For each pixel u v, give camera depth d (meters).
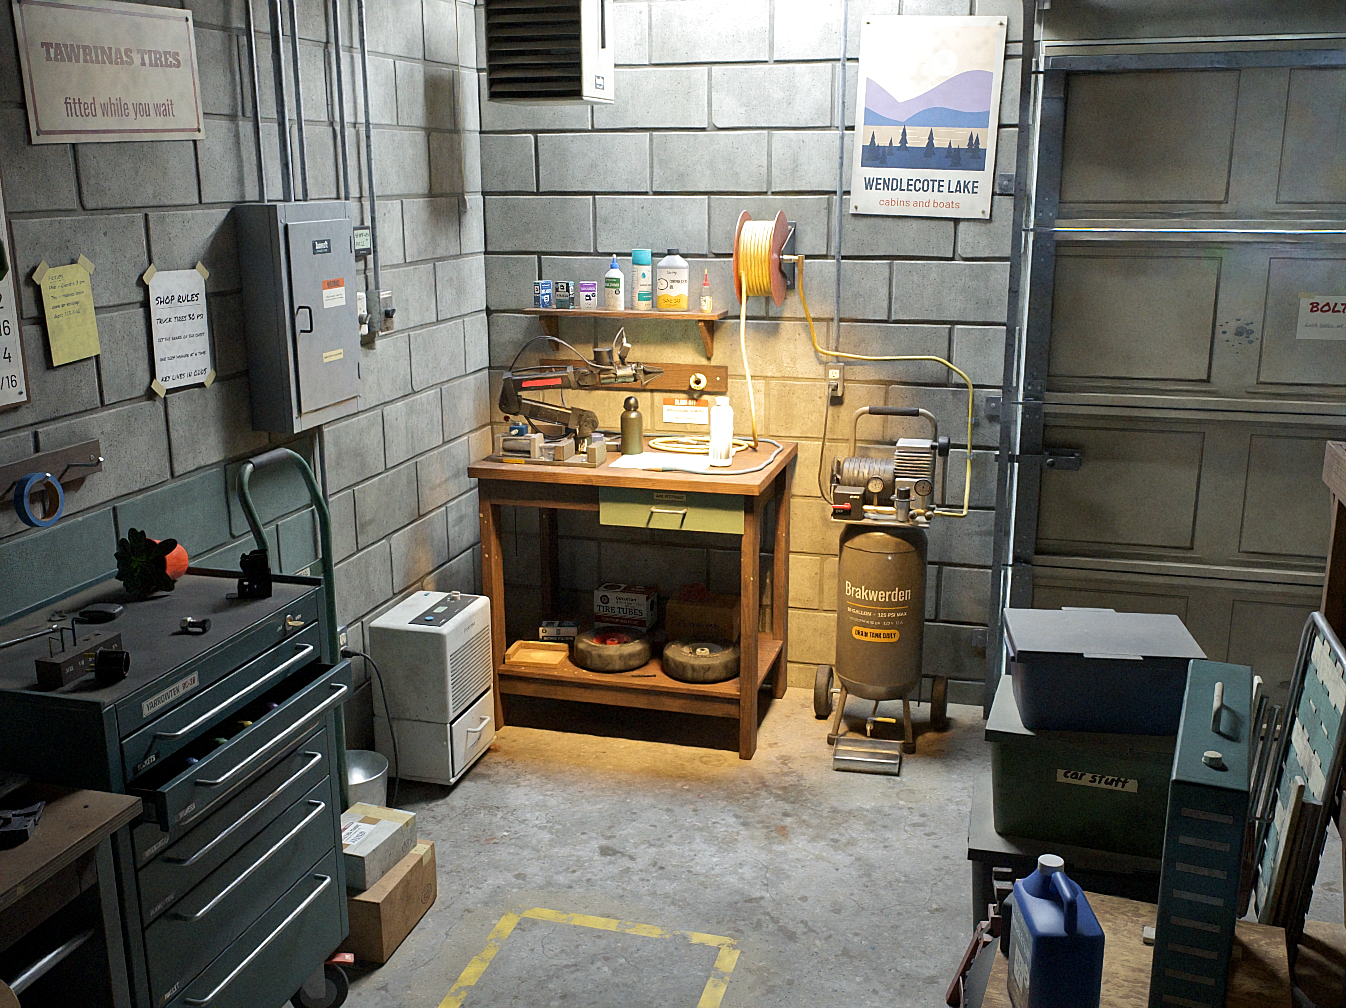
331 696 2.551
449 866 3.508
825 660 4.650
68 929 2.056
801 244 4.319
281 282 3.201
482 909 3.304
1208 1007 2.004
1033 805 2.924
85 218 2.700
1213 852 1.947
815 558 4.568
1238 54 3.754
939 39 4.050
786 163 4.269
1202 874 1.960
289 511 3.514
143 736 2.172
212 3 3.057
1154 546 4.227
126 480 2.873
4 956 2.260
